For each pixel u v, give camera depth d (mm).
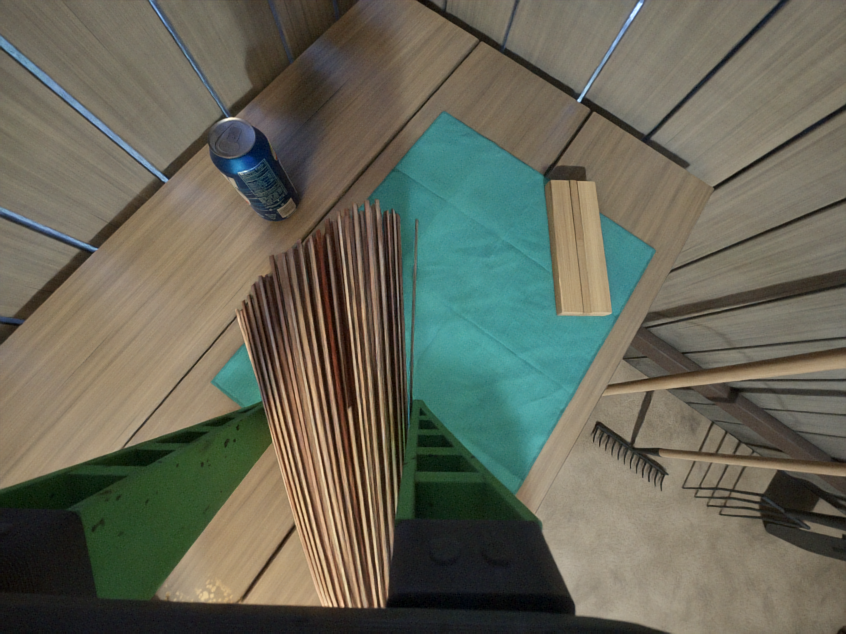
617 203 458
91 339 376
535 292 420
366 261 101
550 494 1179
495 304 413
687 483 1218
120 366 372
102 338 377
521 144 468
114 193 431
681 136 502
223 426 91
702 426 1266
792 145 428
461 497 62
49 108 328
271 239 415
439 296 409
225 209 419
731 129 456
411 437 83
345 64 477
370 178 441
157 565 66
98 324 380
